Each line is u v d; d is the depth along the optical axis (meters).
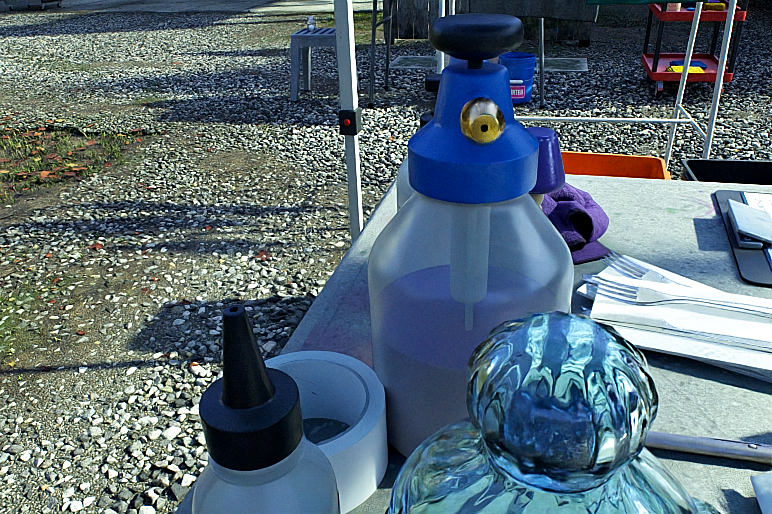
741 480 0.381
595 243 0.654
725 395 0.448
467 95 0.315
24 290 2.115
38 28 7.900
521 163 0.327
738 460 0.395
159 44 6.496
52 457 1.438
